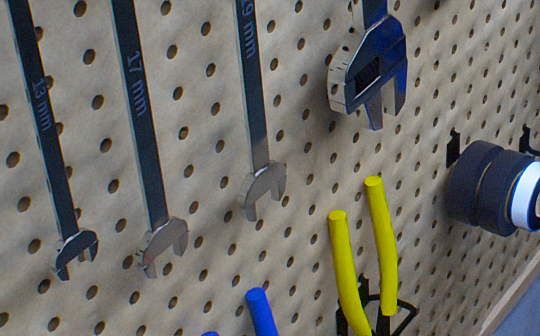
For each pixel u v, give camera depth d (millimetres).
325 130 753
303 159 740
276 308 769
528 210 892
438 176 930
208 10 609
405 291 944
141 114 543
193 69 613
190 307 680
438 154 917
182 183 636
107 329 618
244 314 736
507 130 1029
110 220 593
